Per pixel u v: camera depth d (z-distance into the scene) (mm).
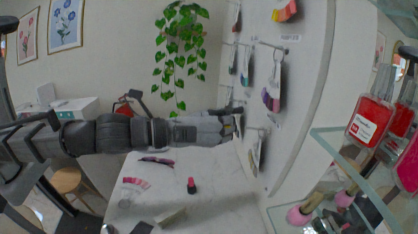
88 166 890
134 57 995
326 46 180
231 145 761
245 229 366
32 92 912
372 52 116
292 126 276
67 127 217
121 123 242
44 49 764
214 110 309
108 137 220
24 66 755
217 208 438
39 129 220
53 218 712
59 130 217
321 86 213
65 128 215
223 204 454
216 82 1174
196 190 489
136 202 423
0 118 248
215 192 500
